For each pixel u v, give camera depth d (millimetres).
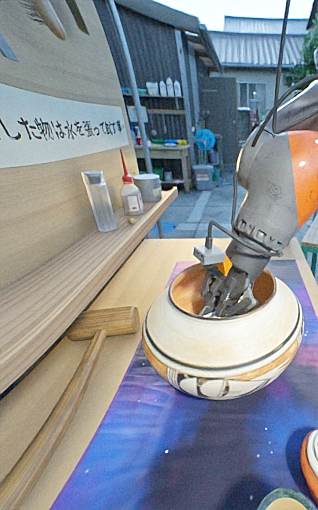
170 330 393
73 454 402
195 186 5147
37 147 497
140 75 4323
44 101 528
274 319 410
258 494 354
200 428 418
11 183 447
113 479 374
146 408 446
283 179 394
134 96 1222
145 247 977
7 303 396
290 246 1002
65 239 550
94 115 671
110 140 739
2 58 481
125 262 899
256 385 382
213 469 374
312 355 545
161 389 475
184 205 4101
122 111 822
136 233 596
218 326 378
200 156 5664
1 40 429
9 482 370
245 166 419
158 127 4649
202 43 4705
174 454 389
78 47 654
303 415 437
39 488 383
